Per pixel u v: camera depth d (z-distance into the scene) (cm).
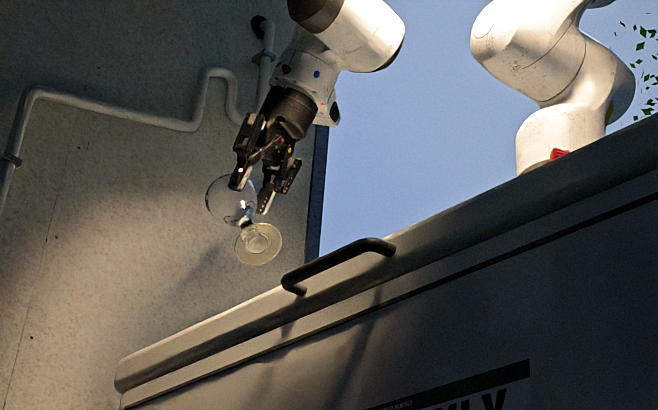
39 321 151.9
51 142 165.5
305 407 106.4
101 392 155.1
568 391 81.7
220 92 198.3
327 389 104.9
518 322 88.9
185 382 126.2
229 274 182.6
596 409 79.0
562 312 85.7
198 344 127.4
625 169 87.1
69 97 165.8
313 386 106.9
